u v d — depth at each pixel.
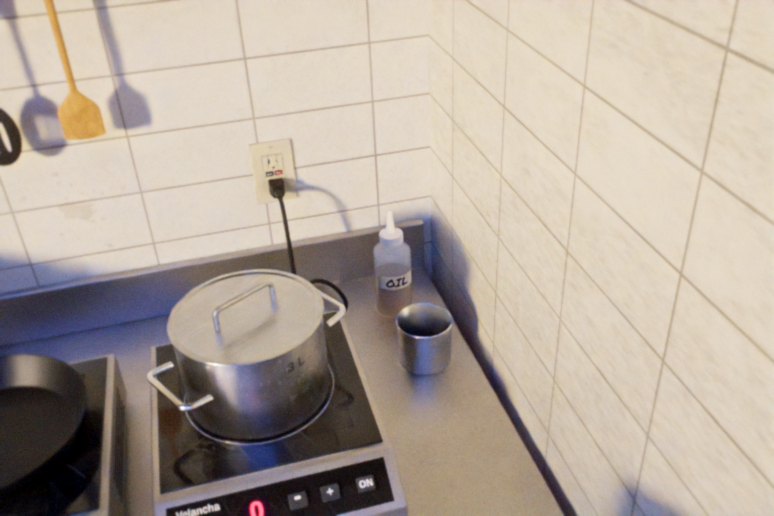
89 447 0.990
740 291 0.594
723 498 0.667
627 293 0.766
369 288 1.421
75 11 1.094
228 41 1.173
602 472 0.901
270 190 1.292
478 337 1.285
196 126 1.230
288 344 0.943
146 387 1.221
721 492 0.668
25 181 1.203
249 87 1.219
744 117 0.554
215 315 0.955
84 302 1.318
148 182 1.258
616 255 0.774
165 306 1.365
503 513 0.993
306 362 0.968
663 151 0.661
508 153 1.007
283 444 0.980
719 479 0.668
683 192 0.643
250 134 1.261
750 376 0.600
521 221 1.006
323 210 1.373
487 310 1.212
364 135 1.317
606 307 0.816
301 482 0.943
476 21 1.034
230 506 0.922
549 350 0.992
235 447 0.979
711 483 0.681
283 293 1.033
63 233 1.265
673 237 0.670
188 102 1.206
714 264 0.619
